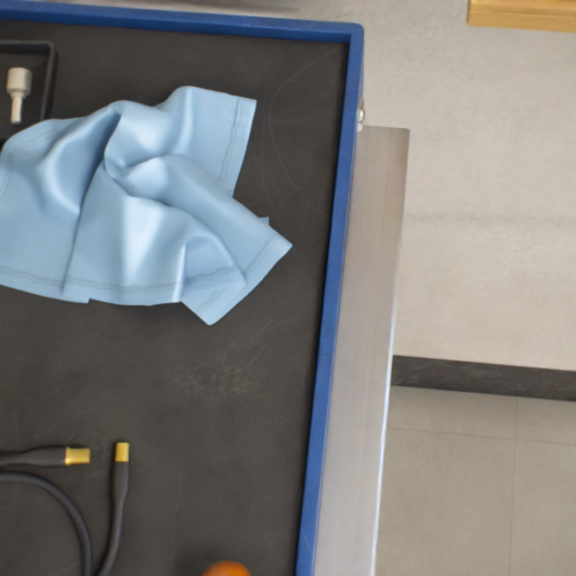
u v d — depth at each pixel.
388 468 1.682
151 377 0.751
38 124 0.798
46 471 0.732
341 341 0.789
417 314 1.499
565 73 1.002
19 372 0.756
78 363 0.756
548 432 1.692
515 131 1.091
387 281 0.803
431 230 1.287
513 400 1.710
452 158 1.146
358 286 0.802
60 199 0.781
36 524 0.721
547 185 1.174
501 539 1.642
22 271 0.779
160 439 0.737
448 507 1.660
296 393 0.744
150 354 0.757
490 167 1.154
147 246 0.763
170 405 0.744
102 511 0.722
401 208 0.822
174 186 0.772
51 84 0.816
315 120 0.812
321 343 0.744
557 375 1.629
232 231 0.767
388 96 1.061
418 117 1.087
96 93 0.826
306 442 0.733
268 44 0.834
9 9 0.841
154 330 0.762
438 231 1.287
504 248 1.308
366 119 1.099
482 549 1.638
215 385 0.748
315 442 0.722
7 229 0.788
